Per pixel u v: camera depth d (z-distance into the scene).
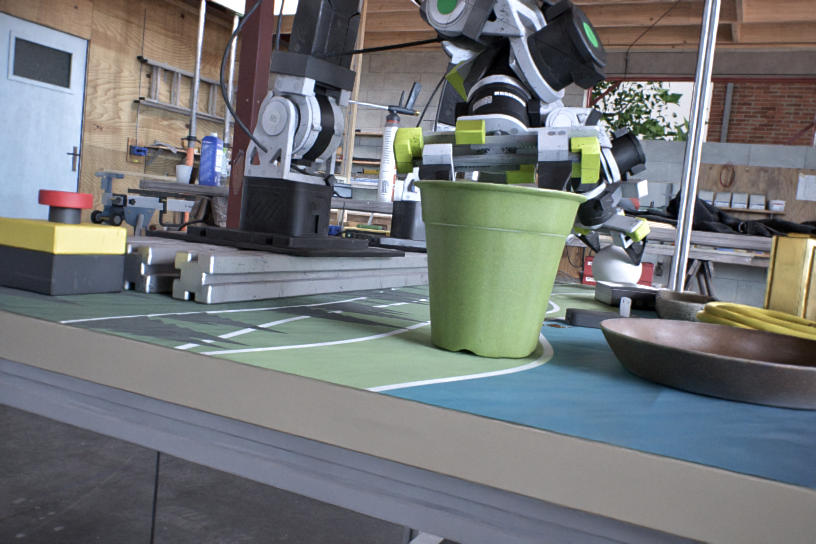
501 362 0.463
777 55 6.266
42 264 0.548
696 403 0.399
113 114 6.873
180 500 2.028
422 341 0.513
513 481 0.322
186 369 0.402
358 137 8.063
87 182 6.702
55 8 6.195
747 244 2.197
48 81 6.276
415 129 0.592
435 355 0.464
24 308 0.482
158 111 7.370
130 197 4.505
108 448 2.378
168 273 0.636
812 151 6.164
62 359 0.445
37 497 1.954
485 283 0.460
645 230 1.090
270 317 0.552
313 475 0.380
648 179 6.743
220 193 2.945
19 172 6.117
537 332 0.485
